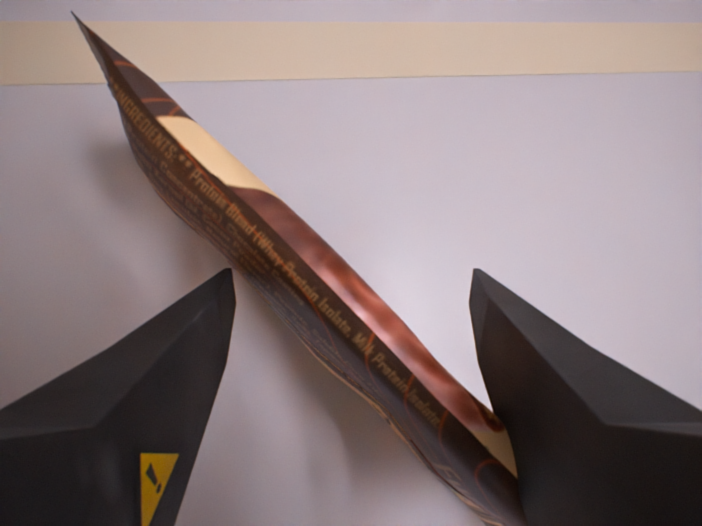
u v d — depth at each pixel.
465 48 0.189
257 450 0.151
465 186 0.179
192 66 0.168
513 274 0.176
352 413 0.158
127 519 0.081
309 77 0.175
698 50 0.209
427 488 0.158
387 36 0.184
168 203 0.125
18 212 0.151
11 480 0.057
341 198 0.170
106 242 0.154
